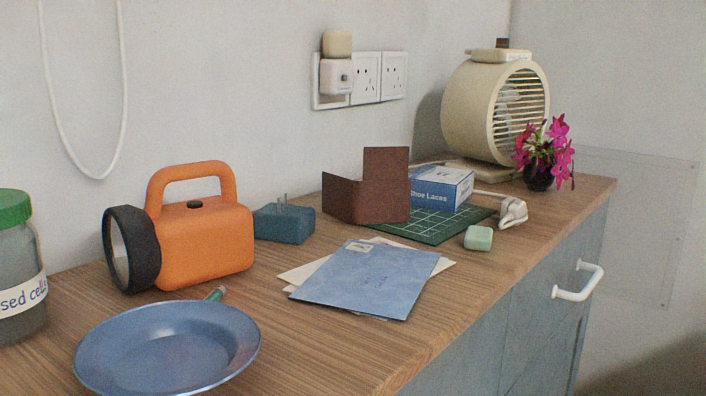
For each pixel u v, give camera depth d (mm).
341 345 424
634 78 1183
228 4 639
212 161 525
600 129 1252
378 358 408
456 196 736
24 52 469
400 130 1011
